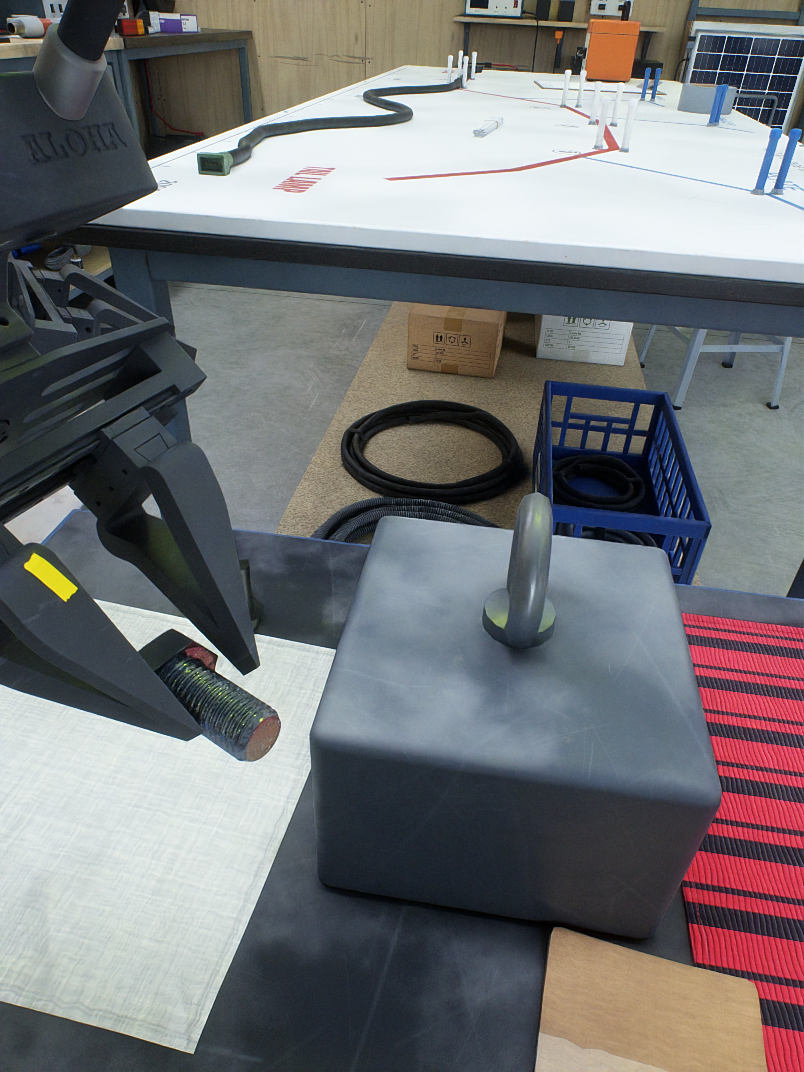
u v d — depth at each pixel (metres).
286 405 2.342
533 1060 0.391
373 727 0.378
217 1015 0.402
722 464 2.147
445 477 1.596
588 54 2.105
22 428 0.239
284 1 3.823
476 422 1.783
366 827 0.411
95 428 0.228
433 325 1.977
